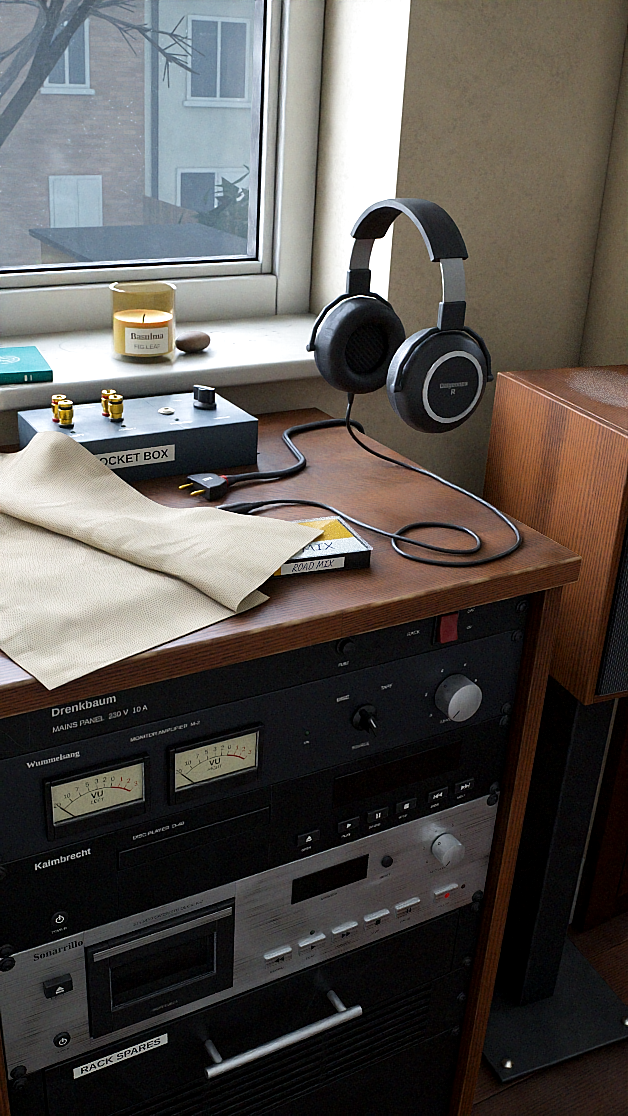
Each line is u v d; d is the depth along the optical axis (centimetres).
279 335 134.1
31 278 128.1
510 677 97.1
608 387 124.0
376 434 137.9
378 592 84.1
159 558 82.4
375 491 103.7
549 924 147.8
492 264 136.6
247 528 89.6
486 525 97.5
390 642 87.9
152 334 117.5
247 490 102.3
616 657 117.4
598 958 165.5
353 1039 107.0
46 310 128.9
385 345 102.7
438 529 96.1
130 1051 91.4
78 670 71.2
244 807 87.0
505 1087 143.2
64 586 79.8
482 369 91.9
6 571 81.5
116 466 101.4
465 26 121.6
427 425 91.6
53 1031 86.2
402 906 102.0
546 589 92.8
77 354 121.3
